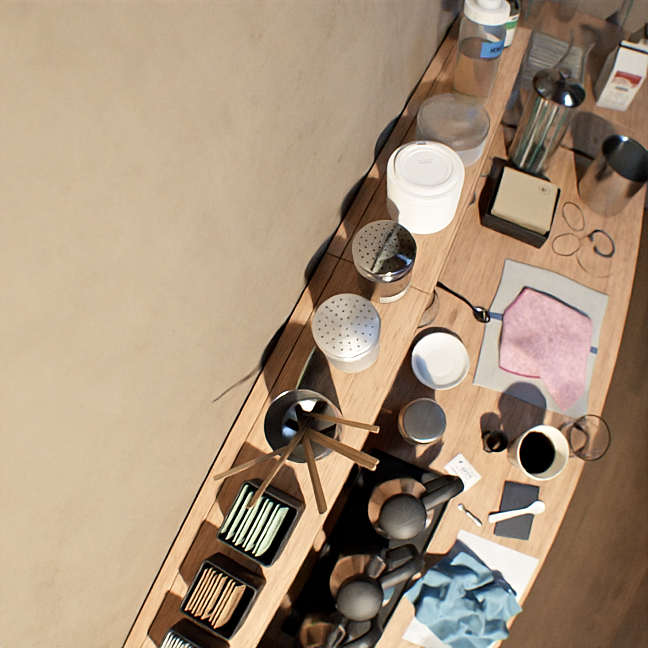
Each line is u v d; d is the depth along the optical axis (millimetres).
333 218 531
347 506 707
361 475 721
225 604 382
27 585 216
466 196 546
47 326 185
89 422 242
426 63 632
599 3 1024
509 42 619
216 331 364
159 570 442
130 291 238
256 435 478
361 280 474
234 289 364
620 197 746
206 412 409
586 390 715
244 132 277
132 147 192
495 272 819
